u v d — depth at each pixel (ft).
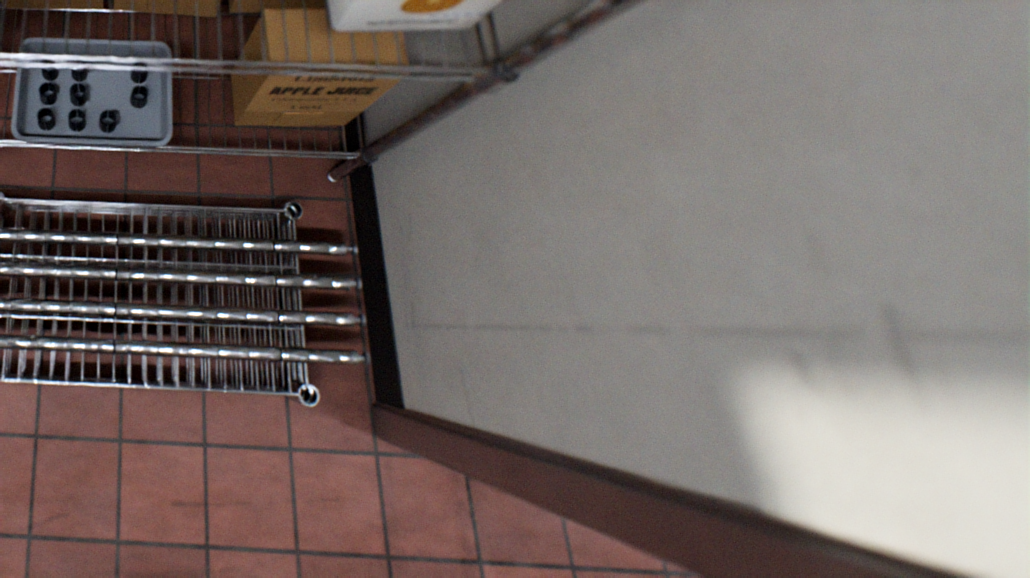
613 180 1.900
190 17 4.389
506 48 2.434
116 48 3.525
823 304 1.336
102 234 3.401
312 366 3.521
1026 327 1.042
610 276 1.899
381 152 3.221
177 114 4.113
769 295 1.445
